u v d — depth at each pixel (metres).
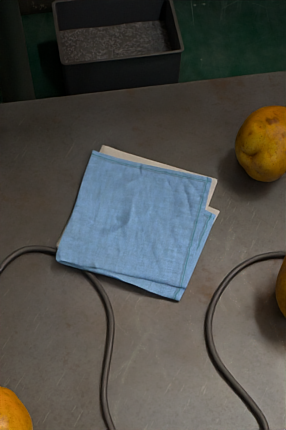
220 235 0.677
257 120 0.646
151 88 0.748
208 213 0.680
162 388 0.616
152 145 0.719
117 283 0.656
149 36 1.835
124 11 1.814
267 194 0.696
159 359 0.627
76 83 1.746
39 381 0.618
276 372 0.622
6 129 0.726
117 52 1.807
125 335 0.636
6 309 0.645
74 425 0.603
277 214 0.687
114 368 0.623
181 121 0.731
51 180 0.702
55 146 0.718
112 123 0.730
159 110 0.737
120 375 0.621
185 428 0.602
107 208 0.678
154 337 0.635
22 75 1.367
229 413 0.607
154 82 1.784
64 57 1.805
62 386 0.616
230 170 0.707
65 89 1.816
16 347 0.631
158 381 0.619
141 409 0.608
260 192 0.697
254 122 0.647
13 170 0.706
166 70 1.751
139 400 0.612
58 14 1.791
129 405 0.610
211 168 0.708
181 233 0.667
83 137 0.723
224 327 0.639
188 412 0.608
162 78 1.775
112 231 0.668
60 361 0.626
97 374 0.621
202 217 0.674
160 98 0.743
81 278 0.658
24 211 0.687
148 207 0.679
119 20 1.839
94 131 0.726
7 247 0.671
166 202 0.681
